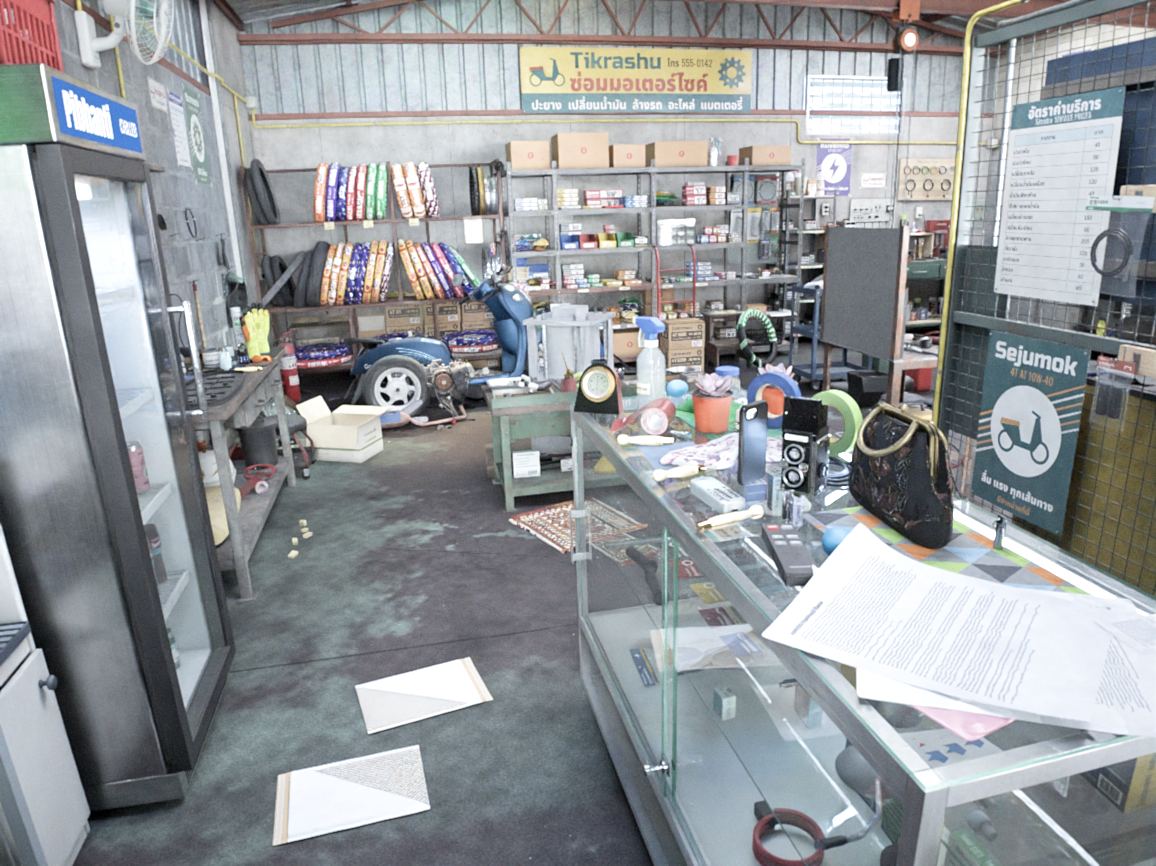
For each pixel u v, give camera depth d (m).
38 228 1.496
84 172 1.580
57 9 2.912
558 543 3.424
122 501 1.679
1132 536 2.117
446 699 2.330
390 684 2.413
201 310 4.729
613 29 7.342
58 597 1.704
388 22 6.761
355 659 2.581
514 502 3.962
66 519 1.662
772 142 7.925
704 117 7.698
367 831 1.837
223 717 2.284
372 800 1.921
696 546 1.179
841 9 7.763
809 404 1.272
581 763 2.053
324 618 2.856
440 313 7.274
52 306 1.540
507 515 3.793
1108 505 2.236
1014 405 2.488
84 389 1.598
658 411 1.709
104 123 1.719
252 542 3.154
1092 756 0.693
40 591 1.691
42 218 1.504
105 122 1.725
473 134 7.256
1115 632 0.864
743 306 7.463
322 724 2.244
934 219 8.587
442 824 1.854
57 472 1.631
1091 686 0.770
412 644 2.664
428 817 1.878
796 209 8.187
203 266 4.864
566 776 2.006
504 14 7.071
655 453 1.593
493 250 5.943
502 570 3.205
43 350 1.559
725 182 7.395
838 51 7.890
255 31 6.650
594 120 7.446
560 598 2.954
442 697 2.338
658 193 7.103
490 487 4.193
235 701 2.362
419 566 3.266
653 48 7.462
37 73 1.422
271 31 6.698
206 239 4.990
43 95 1.434
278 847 1.791
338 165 6.189
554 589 3.027
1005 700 0.756
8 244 1.491
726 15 7.518
